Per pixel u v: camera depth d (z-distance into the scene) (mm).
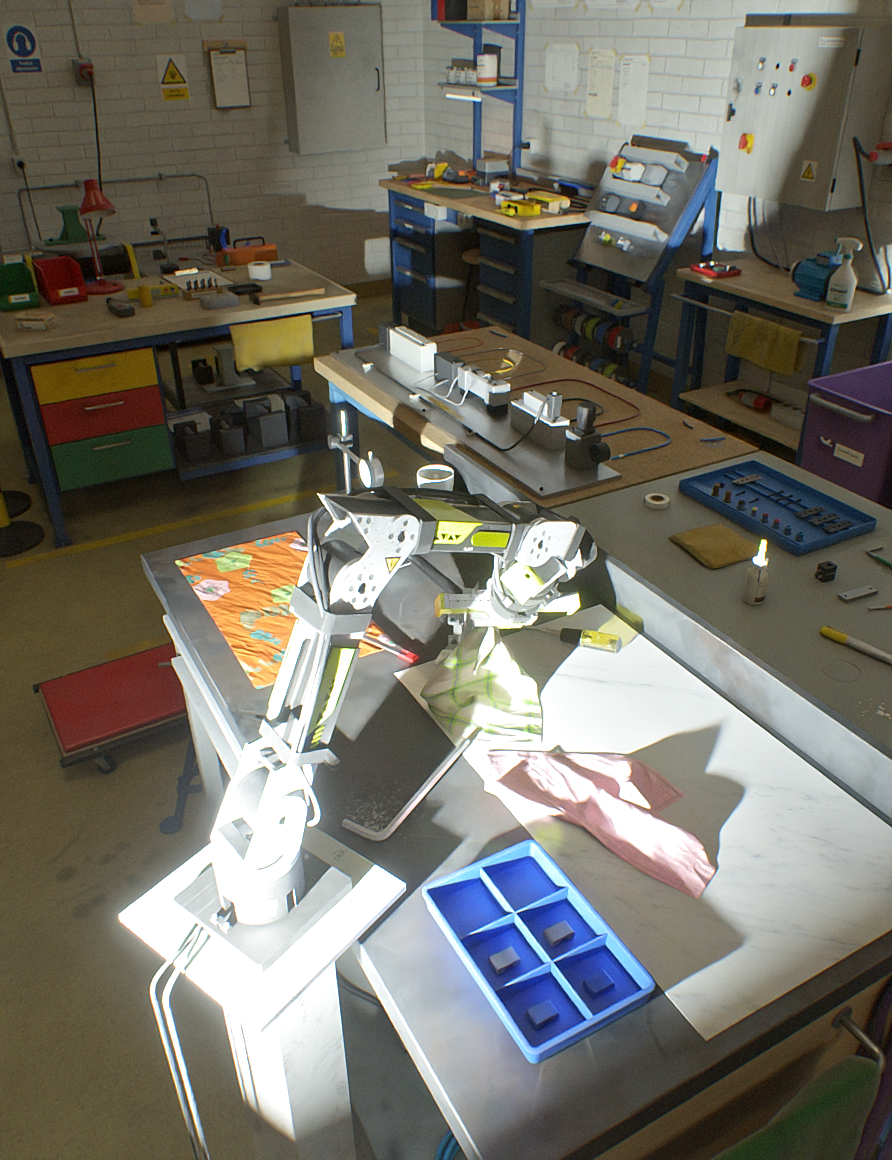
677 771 1259
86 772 2588
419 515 932
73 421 3527
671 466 2144
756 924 1048
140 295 3649
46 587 3429
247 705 1394
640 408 2456
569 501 2003
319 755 966
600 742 1311
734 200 4259
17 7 5098
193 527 3814
